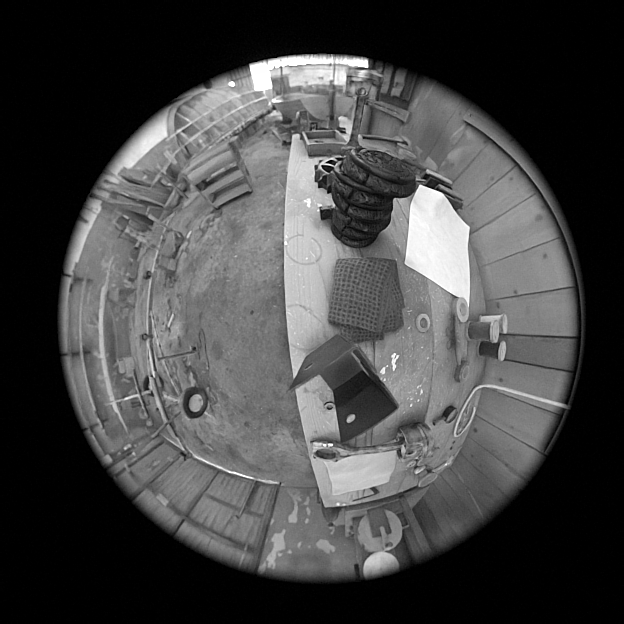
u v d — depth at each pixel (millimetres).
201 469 795
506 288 159
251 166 1206
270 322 1095
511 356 142
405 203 247
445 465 196
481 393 234
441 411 224
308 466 1024
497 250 160
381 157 81
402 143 233
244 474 1000
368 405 134
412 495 216
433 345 235
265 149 1240
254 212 1146
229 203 1162
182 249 1140
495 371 195
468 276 239
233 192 1012
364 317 193
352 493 210
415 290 237
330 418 227
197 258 1129
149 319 760
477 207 166
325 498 209
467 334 225
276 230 1132
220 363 1080
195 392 899
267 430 1050
